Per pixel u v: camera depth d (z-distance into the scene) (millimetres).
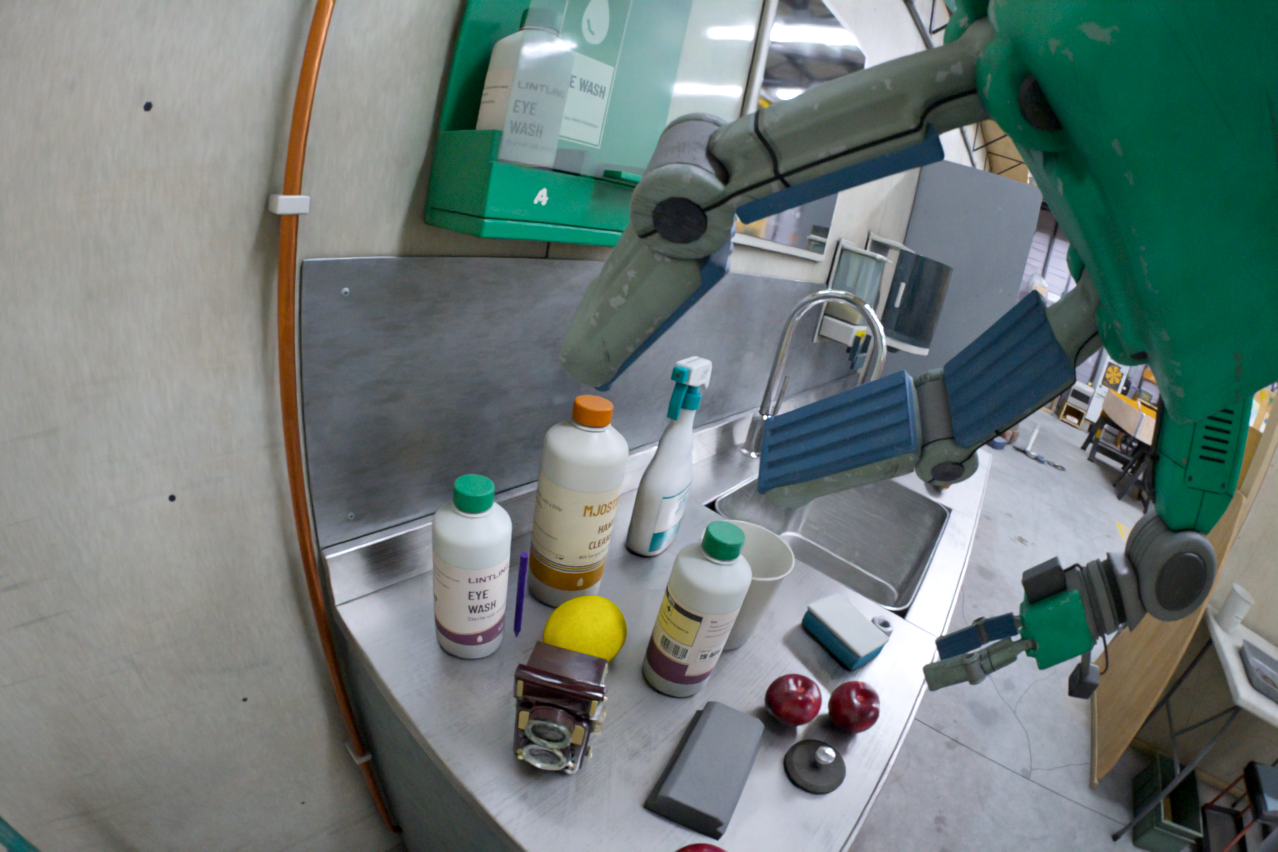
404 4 314
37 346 199
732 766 381
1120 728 1151
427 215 420
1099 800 1031
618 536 731
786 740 450
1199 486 213
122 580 301
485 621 461
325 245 371
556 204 410
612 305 89
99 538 277
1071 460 5089
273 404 387
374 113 349
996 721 1467
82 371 238
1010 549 2750
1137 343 51
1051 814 1034
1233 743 828
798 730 463
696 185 65
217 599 390
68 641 253
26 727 196
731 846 336
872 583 1130
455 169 381
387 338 449
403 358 470
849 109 56
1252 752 723
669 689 482
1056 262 7320
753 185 64
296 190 303
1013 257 1402
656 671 484
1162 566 229
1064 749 1296
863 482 114
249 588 418
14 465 198
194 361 317
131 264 247
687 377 601
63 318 213
